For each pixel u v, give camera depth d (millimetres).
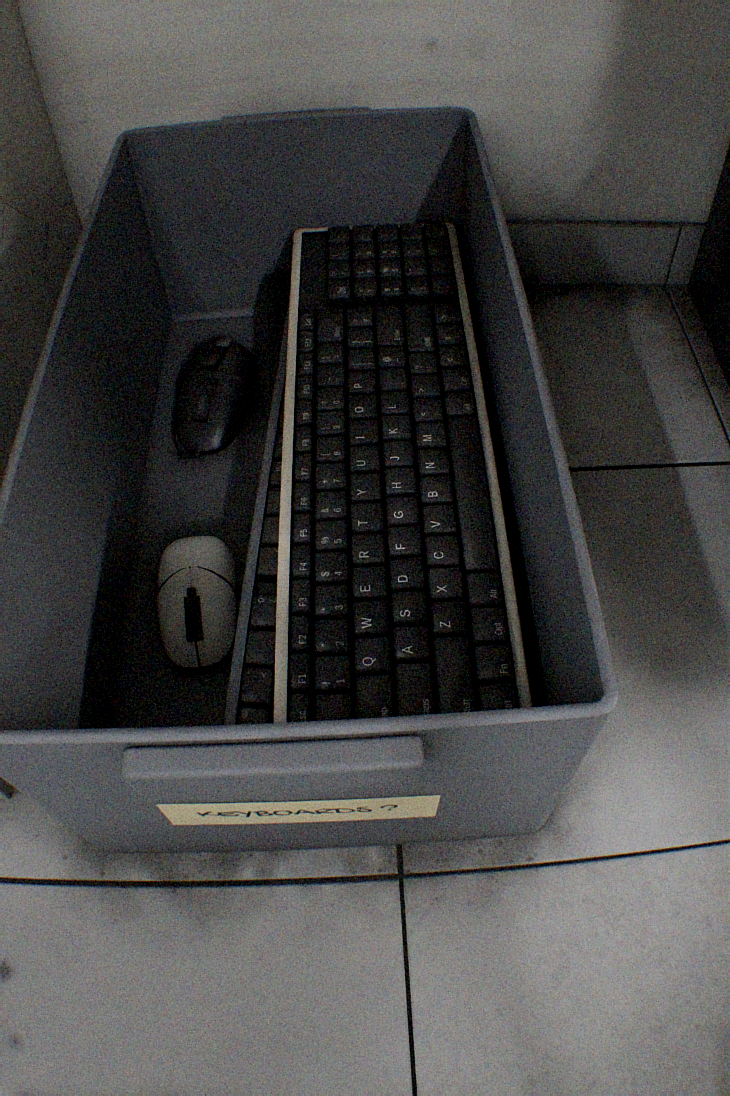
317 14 540
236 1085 393
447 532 463
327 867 465
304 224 659
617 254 734
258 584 481
